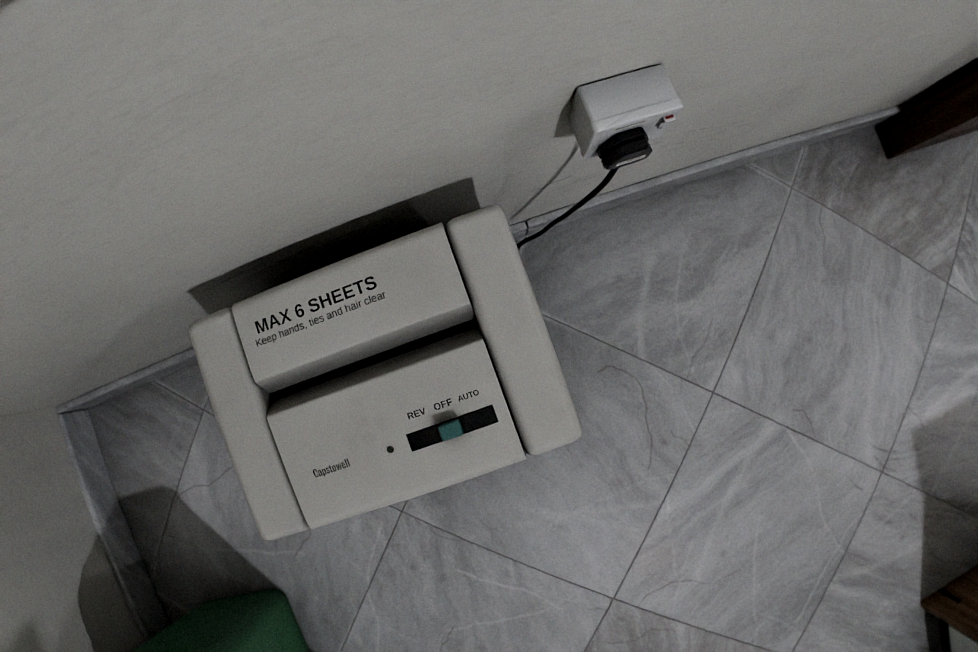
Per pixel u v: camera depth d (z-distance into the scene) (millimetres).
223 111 328
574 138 665
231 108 329
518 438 600
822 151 1169
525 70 437
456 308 603
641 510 1157
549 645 1153
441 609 1153
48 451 996
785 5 437
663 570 1155
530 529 1156
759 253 1165
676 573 1155
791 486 1158
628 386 1161
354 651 1151
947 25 587
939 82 942
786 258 1165
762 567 1156
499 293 602
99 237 416
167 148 339
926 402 1161
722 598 1155
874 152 1169
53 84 223
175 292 663
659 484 1158
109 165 322
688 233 1165
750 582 1155
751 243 1165
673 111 508
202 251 565
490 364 601
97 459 1129
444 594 1154
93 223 387
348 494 598
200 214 470
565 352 1161
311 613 1152
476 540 1156
